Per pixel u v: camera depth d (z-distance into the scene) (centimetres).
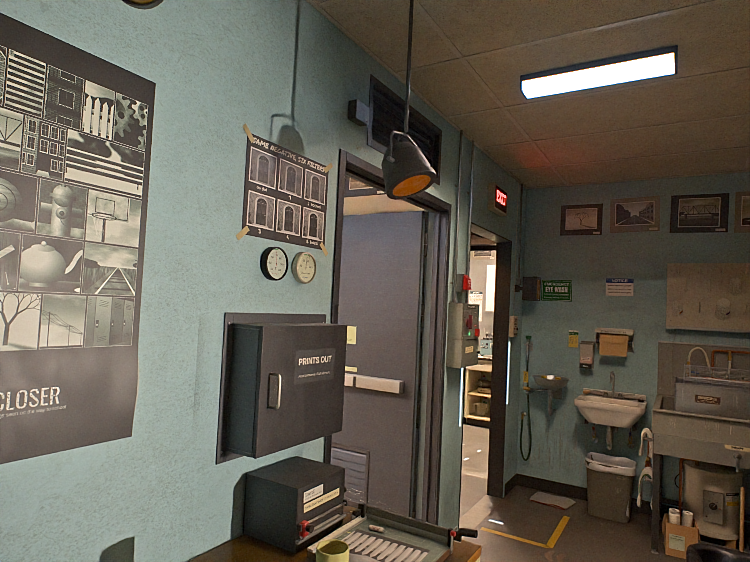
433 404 298.6
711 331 375.4
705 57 213.8
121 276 126.9
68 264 115.8
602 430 409.1
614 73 216.8
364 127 222.2
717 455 309.1
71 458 117.4
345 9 191.7
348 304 327.5
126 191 127.6
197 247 146.9
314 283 194.0
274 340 156.1
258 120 166.9
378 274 317.2
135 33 129.1
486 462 502.9
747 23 188.2
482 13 190.0
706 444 312.4
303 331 168.0
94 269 121.0
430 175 157.0
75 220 117.0
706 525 337.0
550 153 351.1
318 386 175.5
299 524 151.0
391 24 200.3
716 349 369.6
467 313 306.8
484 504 392.3
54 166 112.9
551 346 433.6
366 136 223.7
